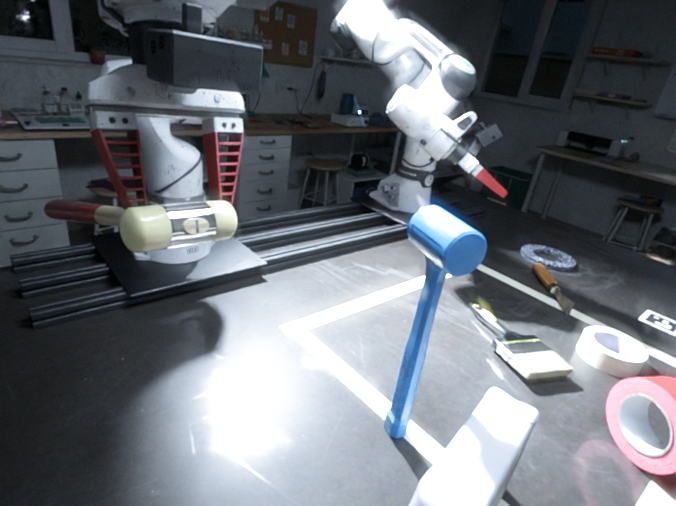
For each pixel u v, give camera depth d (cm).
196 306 83.7
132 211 30.7
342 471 54.8
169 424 58.0
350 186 360.6
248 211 290.5
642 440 62.6
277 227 124.7
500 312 96.3
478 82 459.1
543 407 70.1
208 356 71.1
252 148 272.6
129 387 63.0
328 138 392.9
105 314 77.9
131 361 67.9
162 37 26.8
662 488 58.5
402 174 138.6
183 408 60.7
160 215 31.5
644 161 352.5
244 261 95.3
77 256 92.9
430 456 58.5
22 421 55.5
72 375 63.7
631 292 114.5
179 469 52.2
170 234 32.0
